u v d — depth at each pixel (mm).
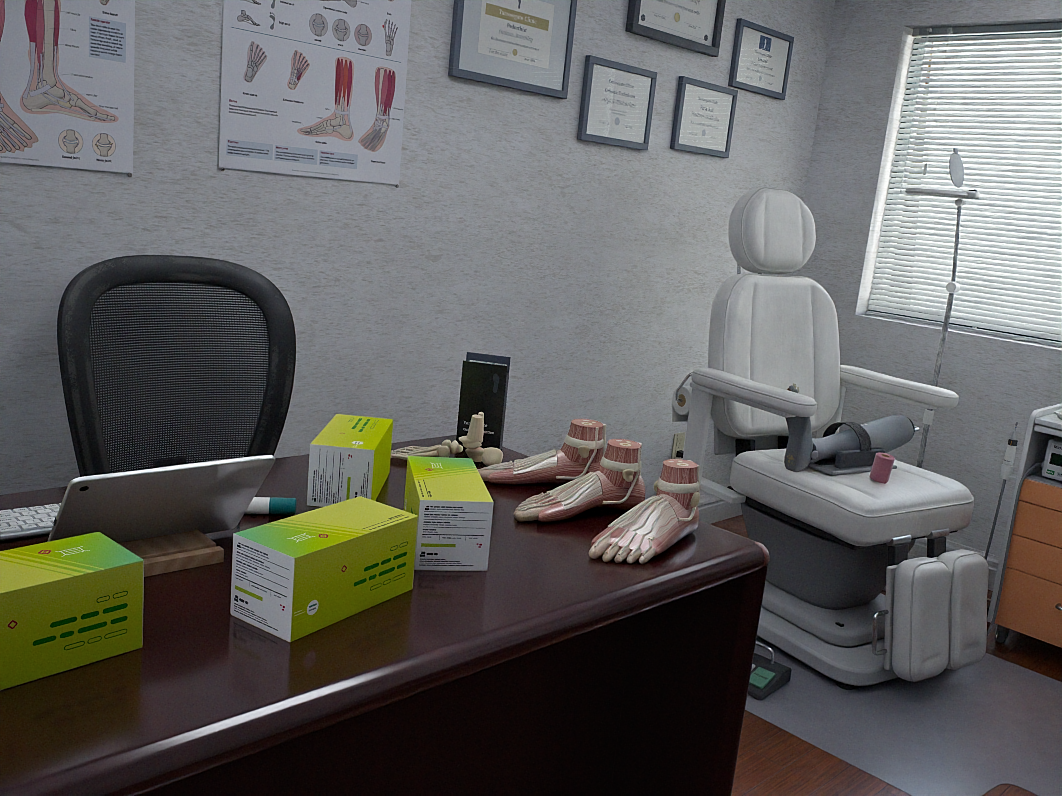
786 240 3135
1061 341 3438
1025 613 2979
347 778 1267
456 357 2833
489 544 1262
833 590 2844
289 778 1199
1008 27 3435
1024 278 3472
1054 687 2829
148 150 2082
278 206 2326
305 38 2277
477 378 1826
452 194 2691
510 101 2766
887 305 3839
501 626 1114
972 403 3572
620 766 1696
